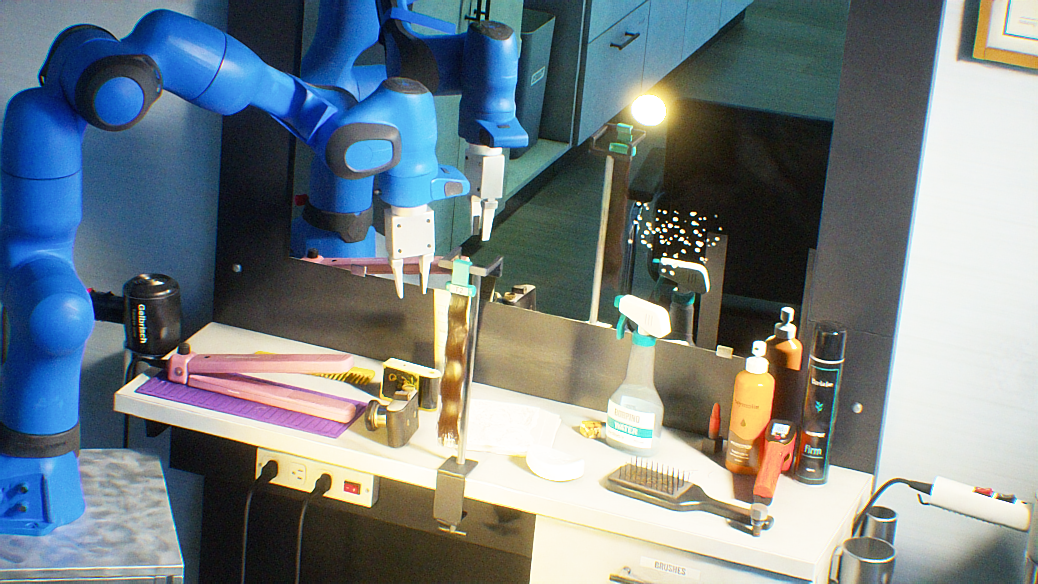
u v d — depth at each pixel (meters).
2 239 4.082
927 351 4.291
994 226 4.192
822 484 4.296
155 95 3.993
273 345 4.606
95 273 4.759
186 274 4.698
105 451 4.434
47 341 4.015
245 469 4.539
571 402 4.495
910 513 4.386
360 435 4.322
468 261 4.073
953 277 4.240
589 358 4.460
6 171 4.010
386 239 4.322
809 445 4.269
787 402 4.367
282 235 4.580
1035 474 4.294
